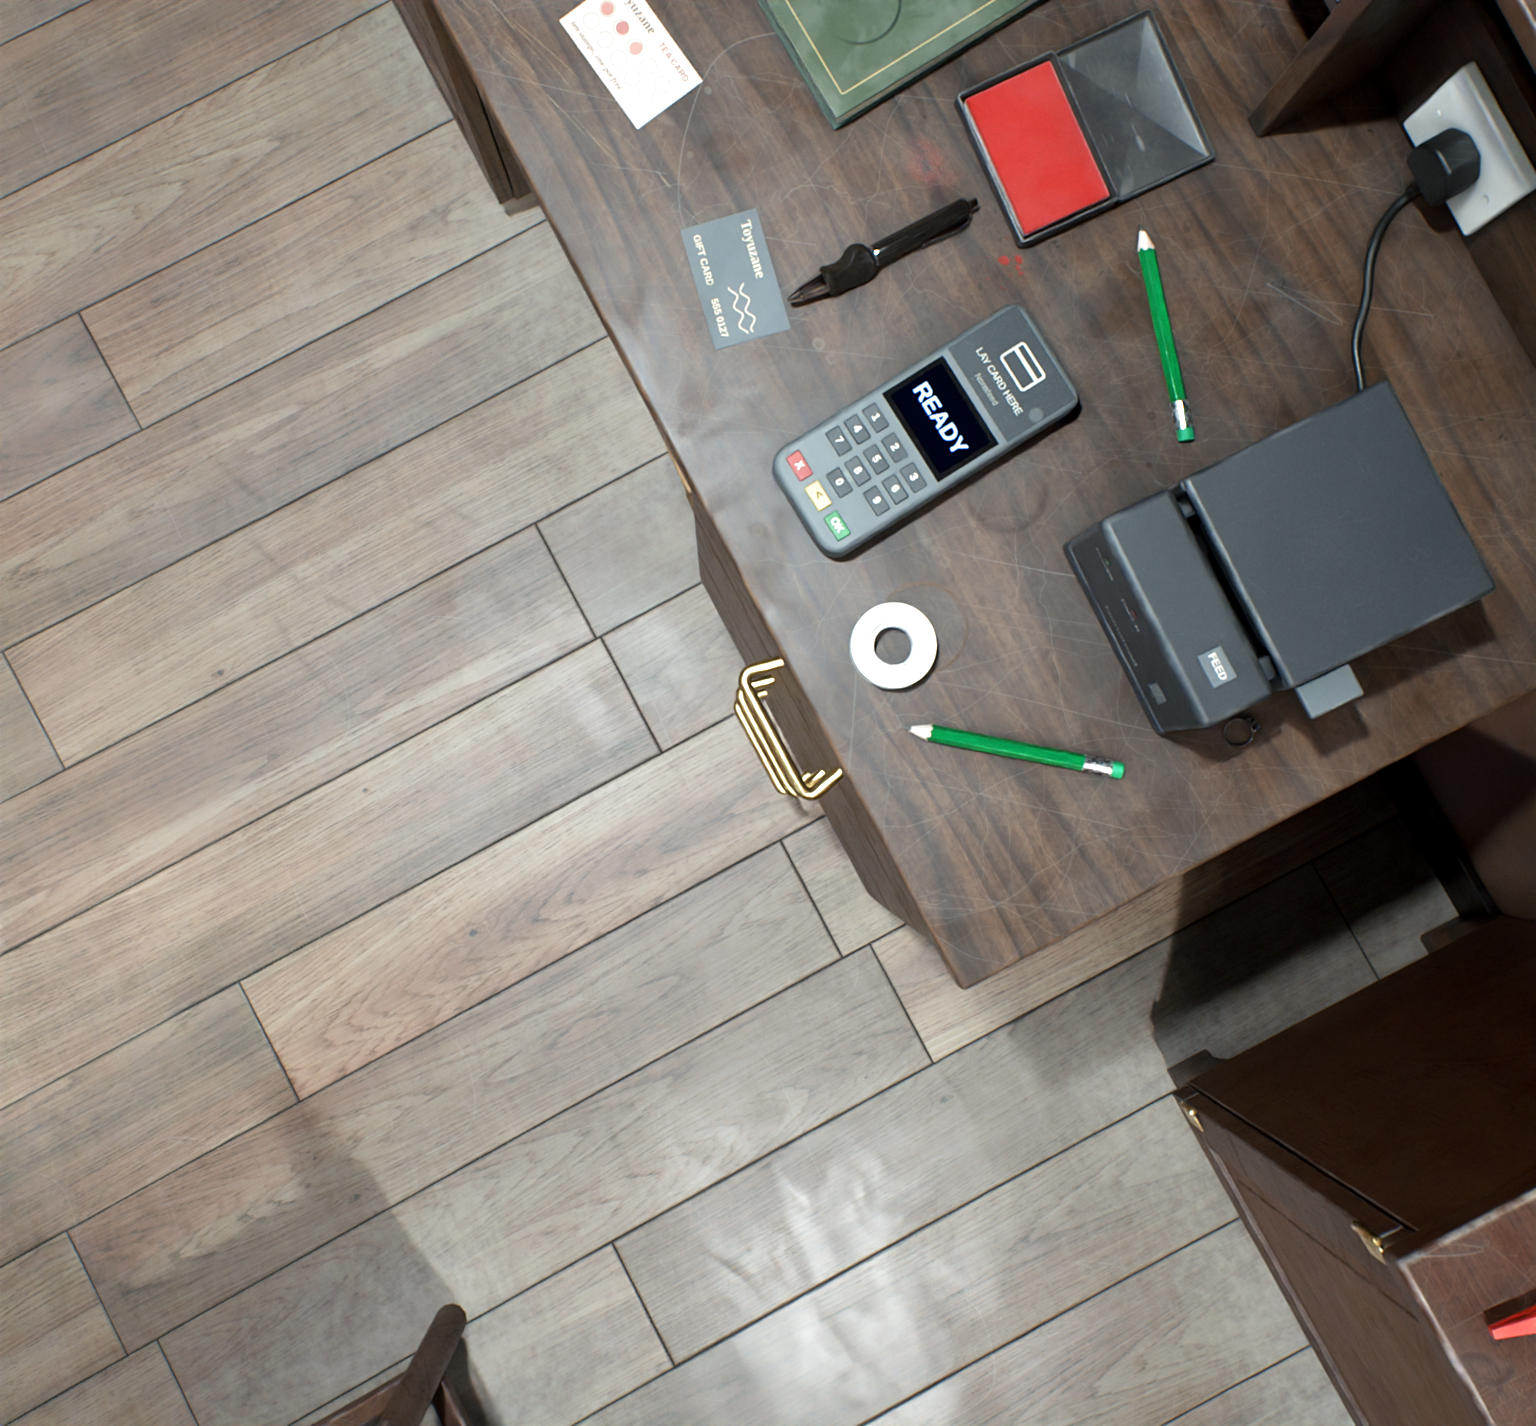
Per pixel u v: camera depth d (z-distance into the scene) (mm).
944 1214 1921
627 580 1954
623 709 1947
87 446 1960
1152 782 1144
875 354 1158
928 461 1124
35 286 1968
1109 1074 1928
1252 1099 1663
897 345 1158
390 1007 1930
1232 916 1937
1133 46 1165
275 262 1970
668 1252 1918
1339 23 1009
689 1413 1910
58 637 1949
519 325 1967
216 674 1948
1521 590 1151
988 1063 1929
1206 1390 1913
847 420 1123
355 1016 1930
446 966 1932
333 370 1964
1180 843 1142
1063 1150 1926
